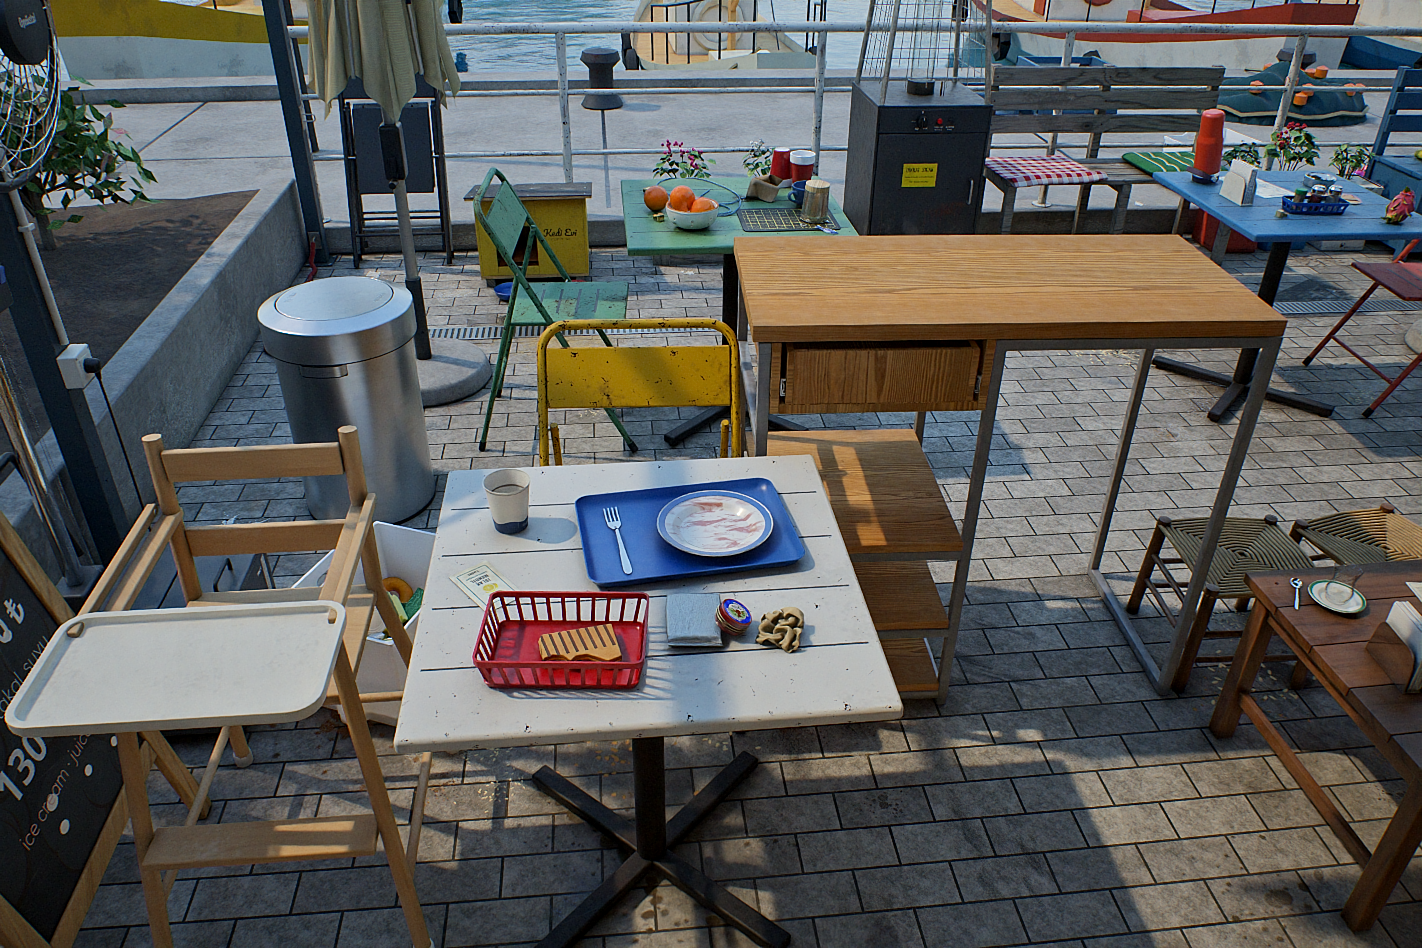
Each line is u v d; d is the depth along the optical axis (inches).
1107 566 116.88
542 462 91.46
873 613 93.62
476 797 88.05
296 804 87.07
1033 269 86.98
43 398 98.24
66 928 66.80
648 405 91.73
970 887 81.08
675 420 144.31
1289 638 84.25
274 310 110.18
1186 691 99.91
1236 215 132.41
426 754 83.22
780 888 80.85
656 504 73.74
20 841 65.00
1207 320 78.43
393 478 118.93
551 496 74.73
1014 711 97.46
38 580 72.26
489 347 163.65
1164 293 82.88
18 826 65.15
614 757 92.04
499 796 88.19
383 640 94.52
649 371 91.52
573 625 62.43
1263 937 77.40
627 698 57.57
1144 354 100.79
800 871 82.20
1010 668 102.47
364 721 66.82
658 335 168.20
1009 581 114.35
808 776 90.51
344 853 68.32
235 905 78.73
